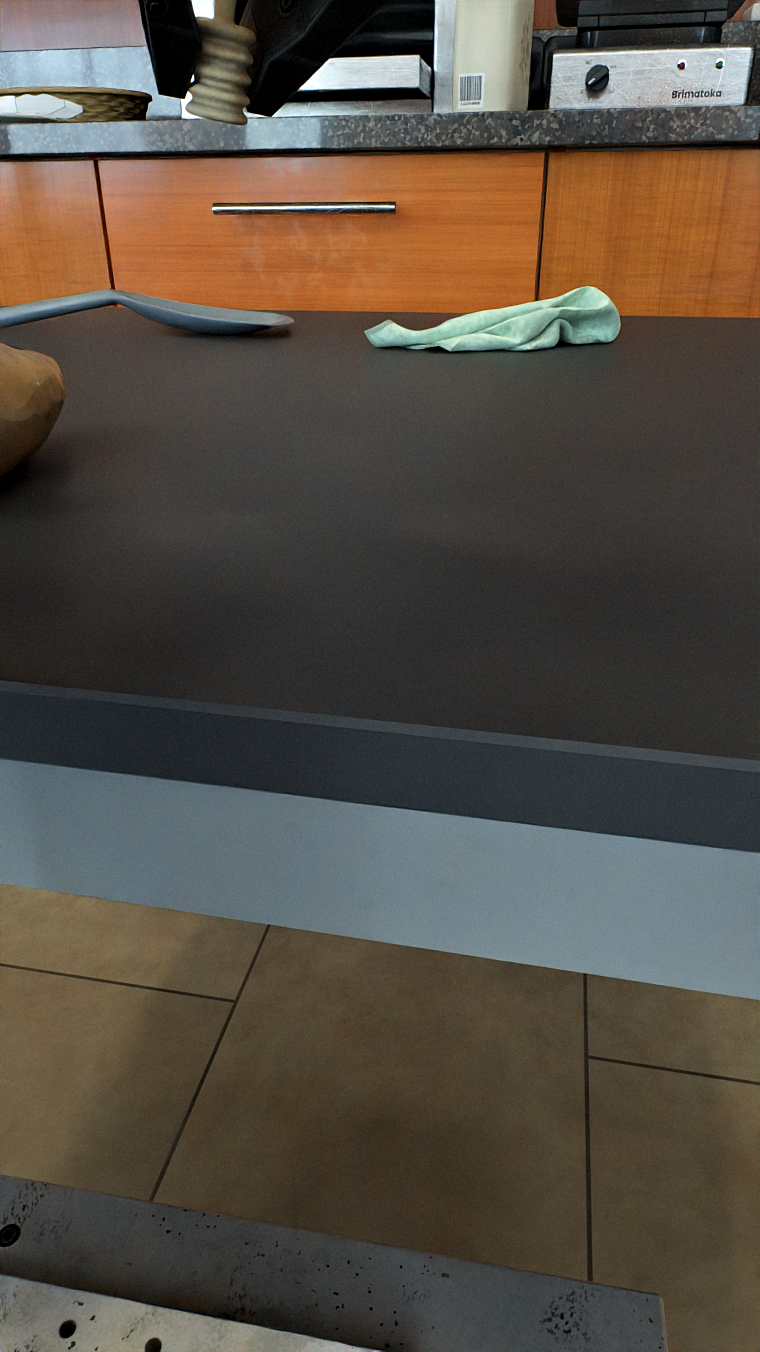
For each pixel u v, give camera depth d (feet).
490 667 0.604
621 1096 2.948
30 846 0.700
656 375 1.719
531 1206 2.621
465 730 0.531
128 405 1.461
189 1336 0.932
